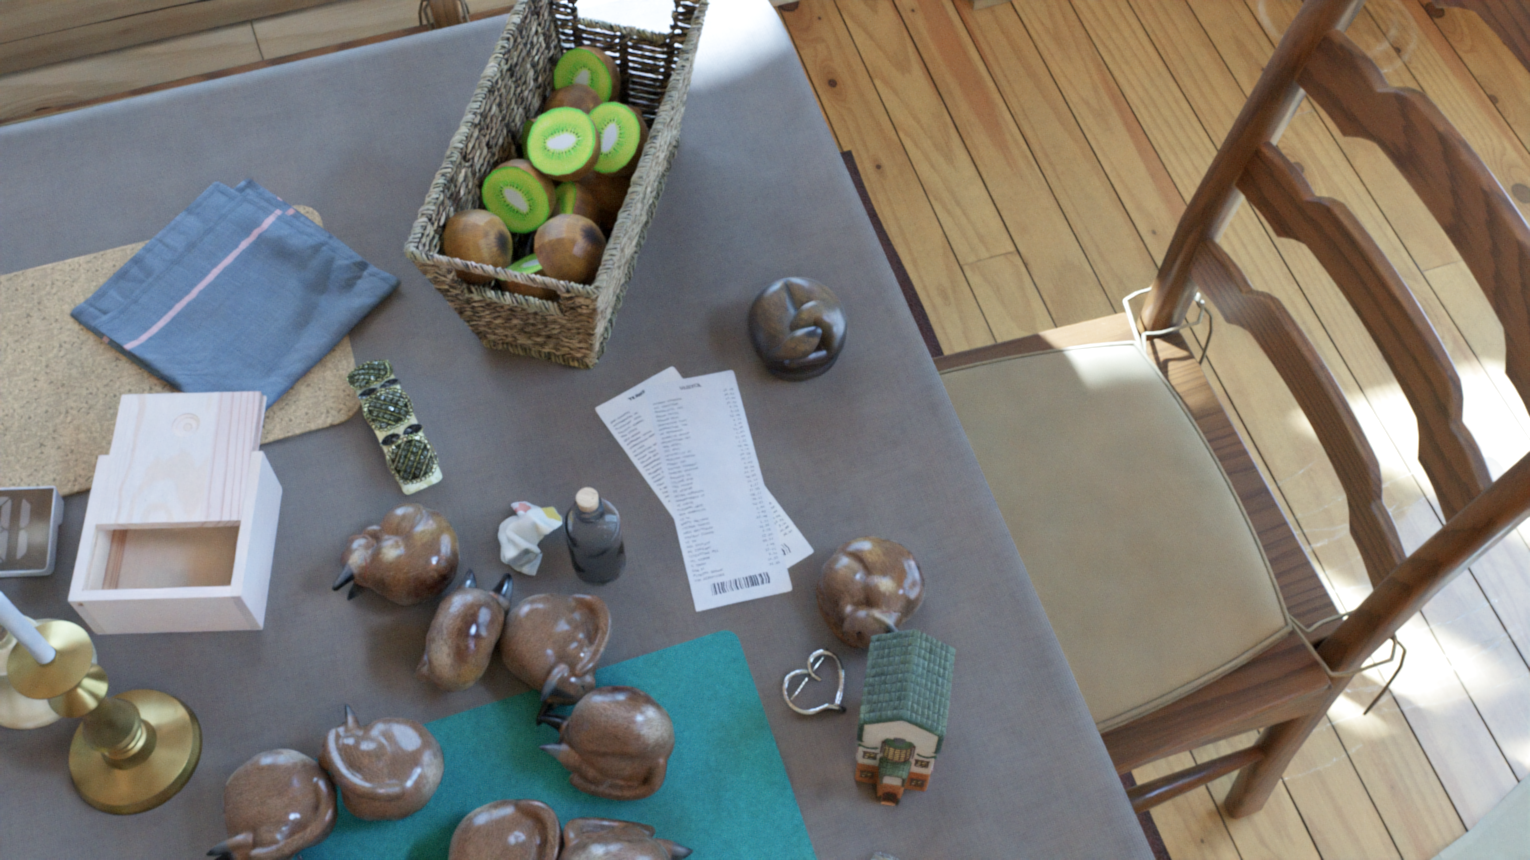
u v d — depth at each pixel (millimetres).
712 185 1374
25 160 1372
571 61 1326
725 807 1095
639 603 1174
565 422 1252
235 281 1307
